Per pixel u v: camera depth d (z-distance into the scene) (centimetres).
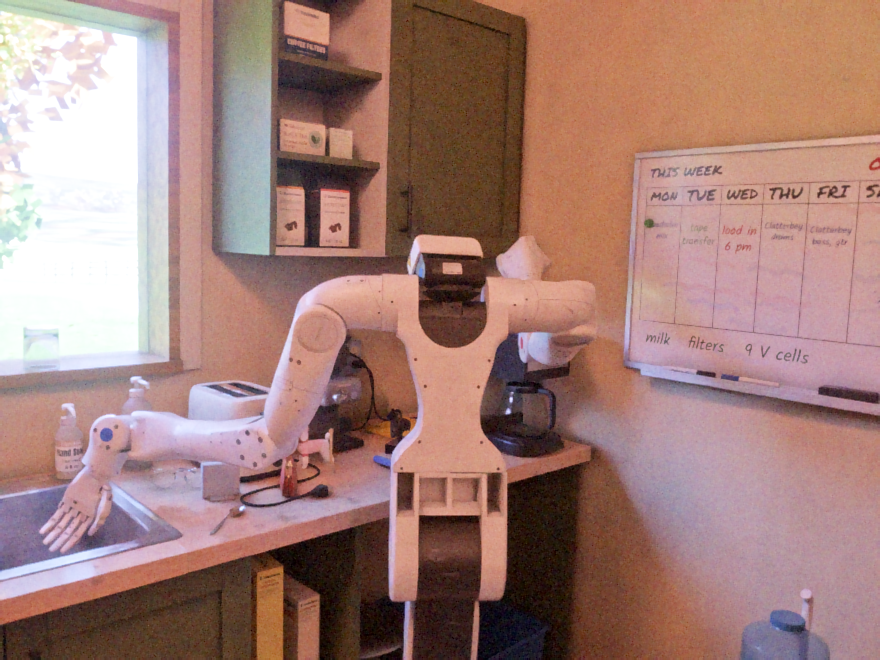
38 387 172.7
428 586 127.1
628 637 208.9
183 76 187.5
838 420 165.1
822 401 160.3
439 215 208.9
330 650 173.8
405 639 138.9
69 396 177.5
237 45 182.7
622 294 205.3
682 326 191.0
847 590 165.2
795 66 168.3
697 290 187.5
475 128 214.9
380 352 239.8
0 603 113.1
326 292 129.7
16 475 171.3
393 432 198.4
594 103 209.1
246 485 170.0
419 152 201.8
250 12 177.3
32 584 118.4
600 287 210.6
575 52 213.0
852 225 160.0
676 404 194.6
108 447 149.7
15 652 117.5
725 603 186.9
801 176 167.4
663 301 194.7
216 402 173.6
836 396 158.9
